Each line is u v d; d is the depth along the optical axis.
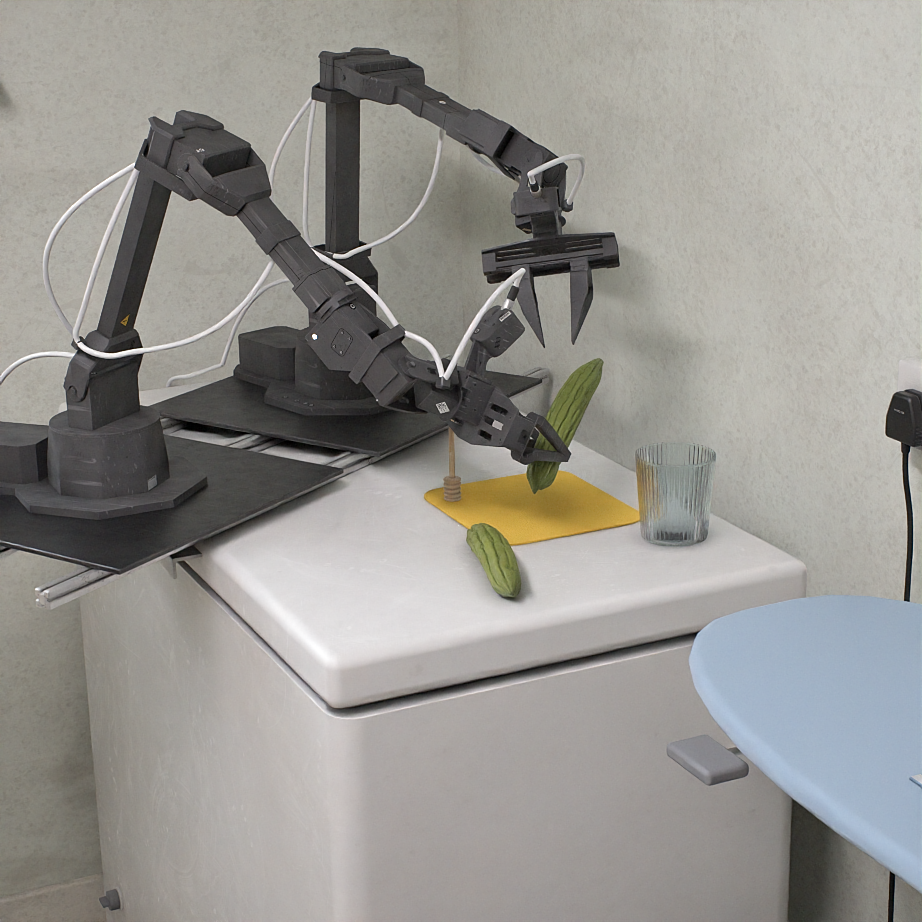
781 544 2.227
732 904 2.080
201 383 2.705
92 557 1.971
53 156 2.586
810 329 2.111
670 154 2.318
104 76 2.586
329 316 1.962
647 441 2.472
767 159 2.136
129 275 2.066
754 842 2.069
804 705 1.597
